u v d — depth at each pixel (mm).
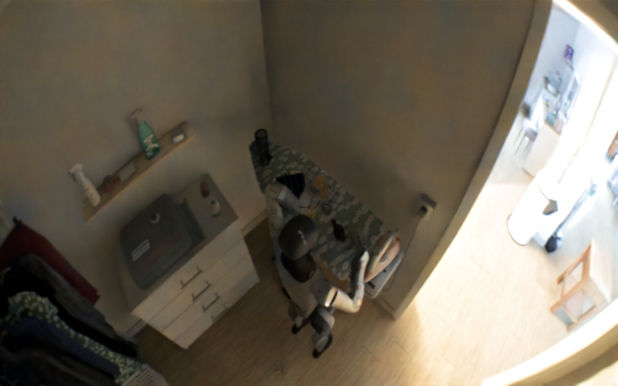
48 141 707
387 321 1858
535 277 1929
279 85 1646
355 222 1373
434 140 957
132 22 870
